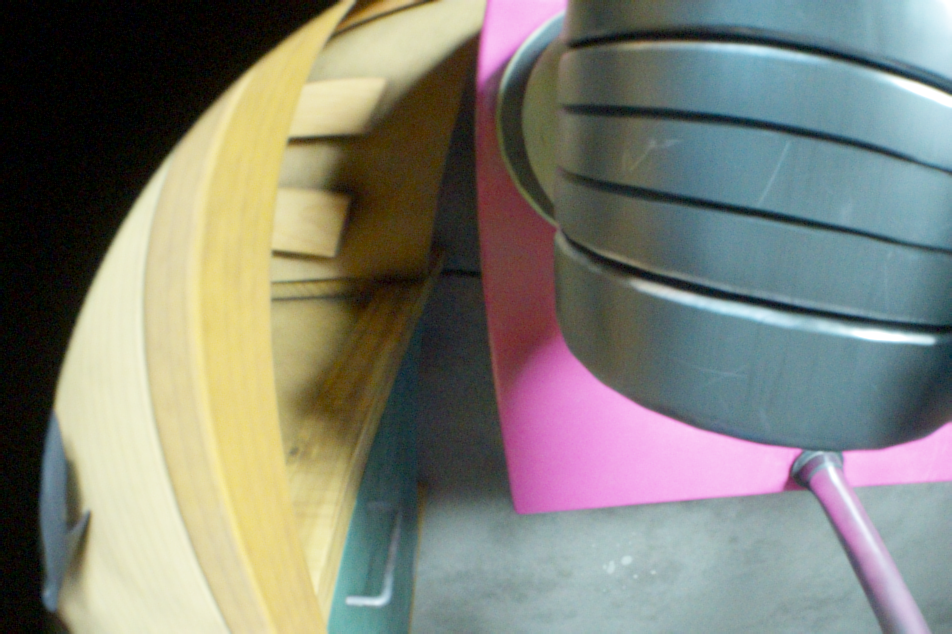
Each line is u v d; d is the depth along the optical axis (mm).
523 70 190
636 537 1453
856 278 91
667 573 1589
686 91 72
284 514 149
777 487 511
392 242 628
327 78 379
